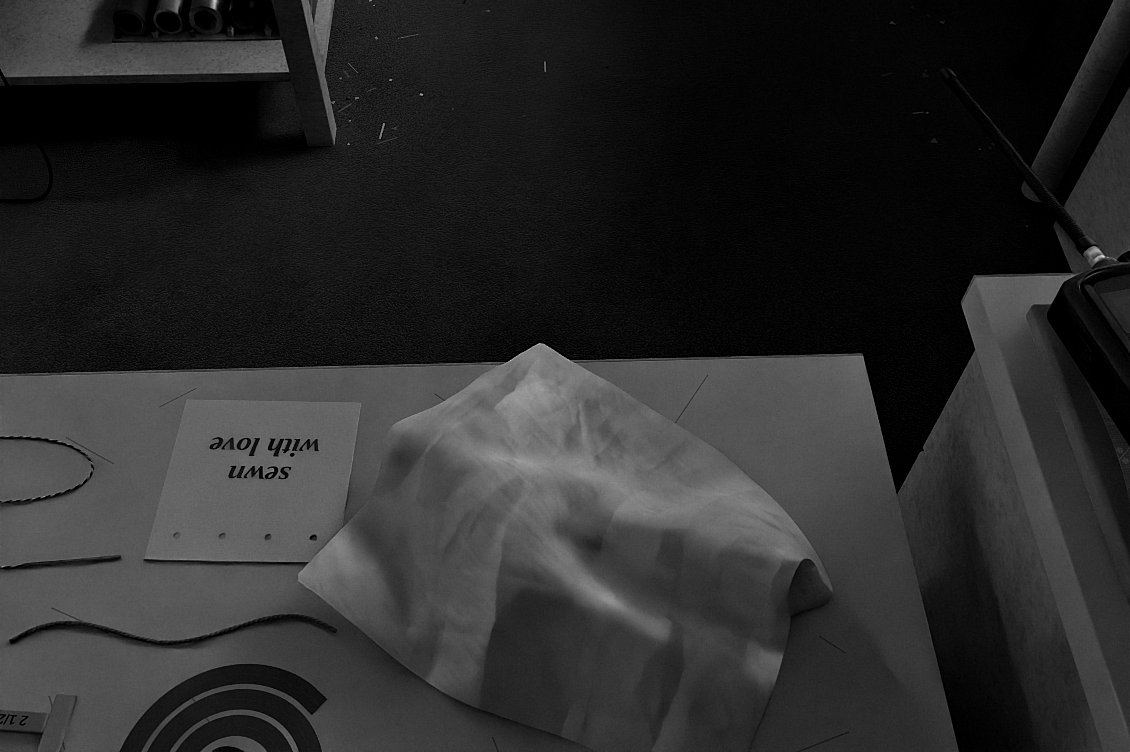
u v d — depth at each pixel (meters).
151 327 1.587
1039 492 0.510
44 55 1.759
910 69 1.939
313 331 1.585
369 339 1.577
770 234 1.704
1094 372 0.498
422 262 1.664
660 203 1.741
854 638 0.534
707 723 0.489
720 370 0.628
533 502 0.536
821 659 0.528
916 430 1.493
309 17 1.631
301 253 1.673
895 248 1.688
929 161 1.802
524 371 0.612
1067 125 1.594
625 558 0.534
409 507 0.558
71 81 1.739
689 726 0.489
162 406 0.611
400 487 0.564
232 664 0.524
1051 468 0.510
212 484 0.581
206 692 0.516
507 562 0.515
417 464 0.557
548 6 2.037
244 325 1.591
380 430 0.603
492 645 0.506
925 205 1.743
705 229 1.709
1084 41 1.988
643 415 0.608
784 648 0.508
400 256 1.671
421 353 1.563
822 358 0.634
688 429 0.604
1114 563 0.479
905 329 1.595
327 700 0.514
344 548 0.542
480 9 2.031
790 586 0.510
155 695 0.515
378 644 0.520
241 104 1.872
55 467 0.587
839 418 0.609
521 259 1.669
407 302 1.618
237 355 1.559
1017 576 0.554
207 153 1.801
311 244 1.684
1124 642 0.461
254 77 1.746
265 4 1.835
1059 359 0.532
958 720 0.638
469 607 0.518
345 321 1.596
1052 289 0.574
